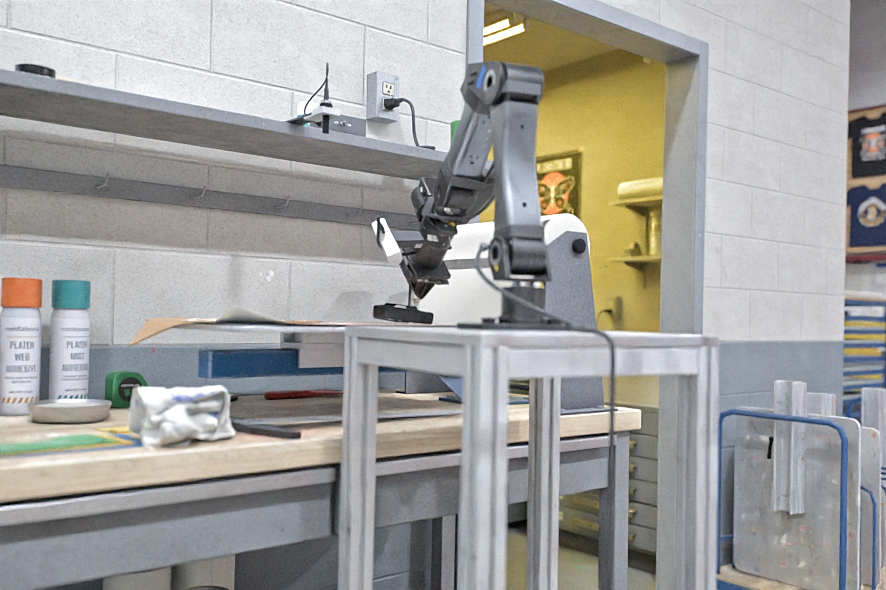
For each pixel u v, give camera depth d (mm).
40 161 1647
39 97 1446
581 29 2789
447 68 2302
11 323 1475
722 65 3151
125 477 1099
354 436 1261
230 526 1225
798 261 3517
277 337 1972
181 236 1826
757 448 3013
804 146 3543
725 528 3176
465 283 1861
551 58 4836
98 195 1685
